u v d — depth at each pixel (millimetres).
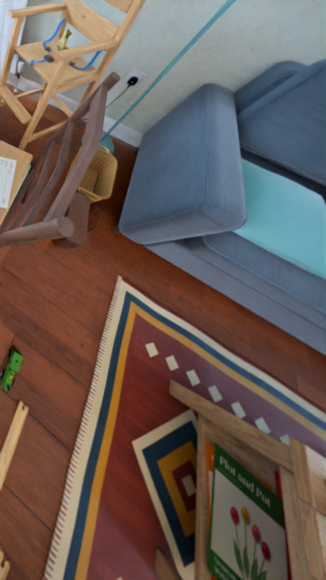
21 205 1157
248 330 951
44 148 674
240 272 705
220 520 576
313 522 426
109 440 717
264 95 830
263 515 589
